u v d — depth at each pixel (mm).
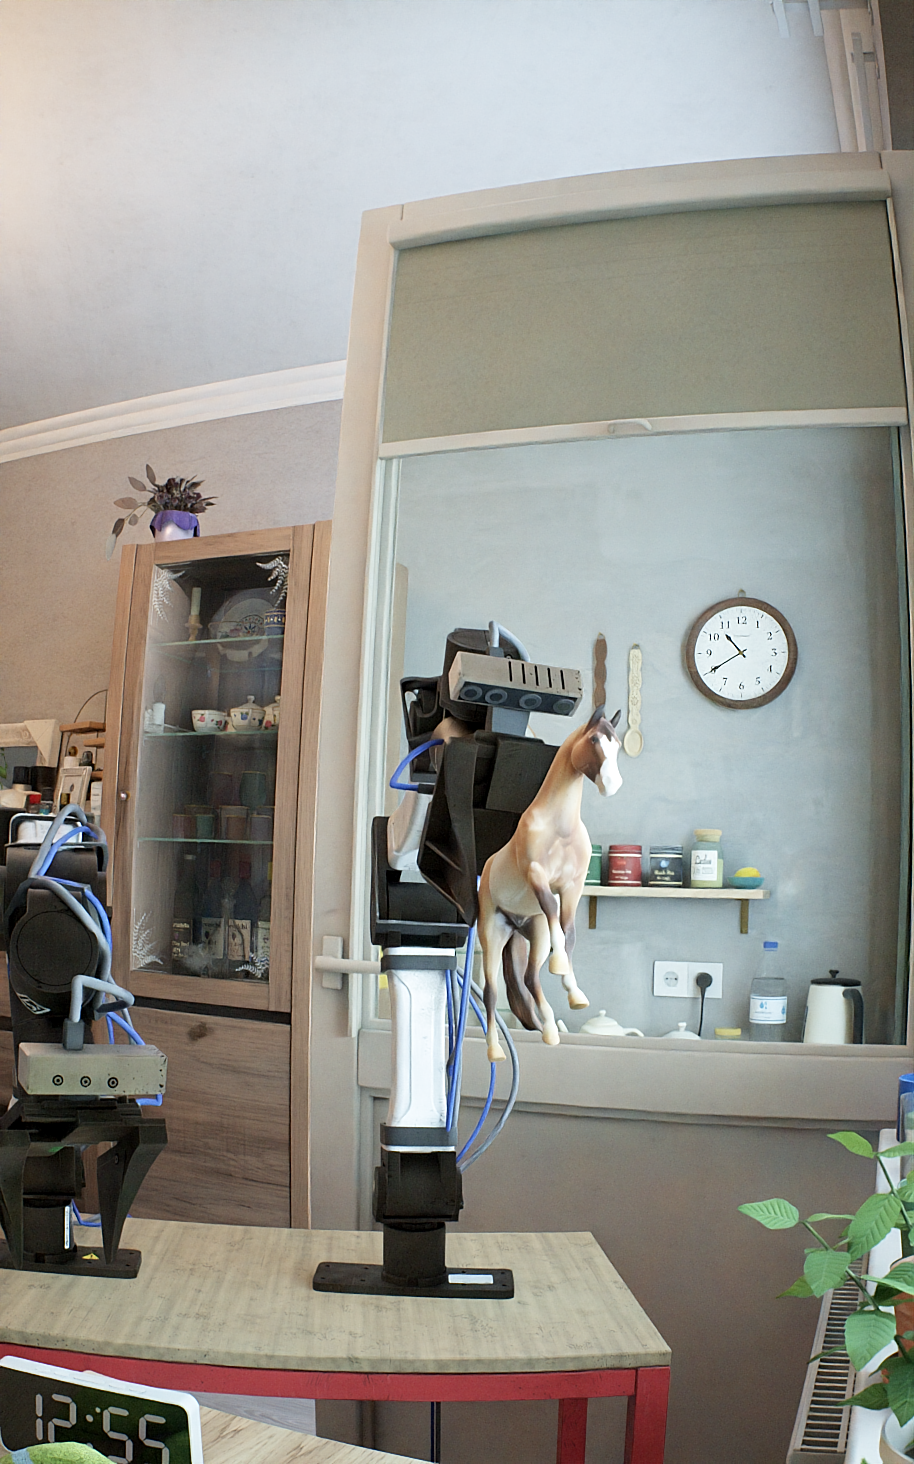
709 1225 1446
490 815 816
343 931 1603
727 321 1500
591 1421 1465
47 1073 626
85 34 1664
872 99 1776
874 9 1310
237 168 2179
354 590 1644
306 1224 2444
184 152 2100
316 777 2523
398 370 1644
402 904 1117
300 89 1911
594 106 1977
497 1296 1073
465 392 1607
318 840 1626
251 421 3368
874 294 1441
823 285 1463
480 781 826
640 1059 1467
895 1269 390
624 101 1956
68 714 3478
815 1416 820
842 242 1462
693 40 1750
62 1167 1021
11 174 2097
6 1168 647
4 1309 902
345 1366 902
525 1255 1222
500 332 1600
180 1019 2583
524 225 1598
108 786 2695
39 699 3522
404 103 1974
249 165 2171
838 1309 1078
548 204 1571
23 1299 935
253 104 1950
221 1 1623
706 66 1825
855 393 1439
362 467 1660
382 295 1681
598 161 2174
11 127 1922
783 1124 1416
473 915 752
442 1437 1526
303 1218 2447
